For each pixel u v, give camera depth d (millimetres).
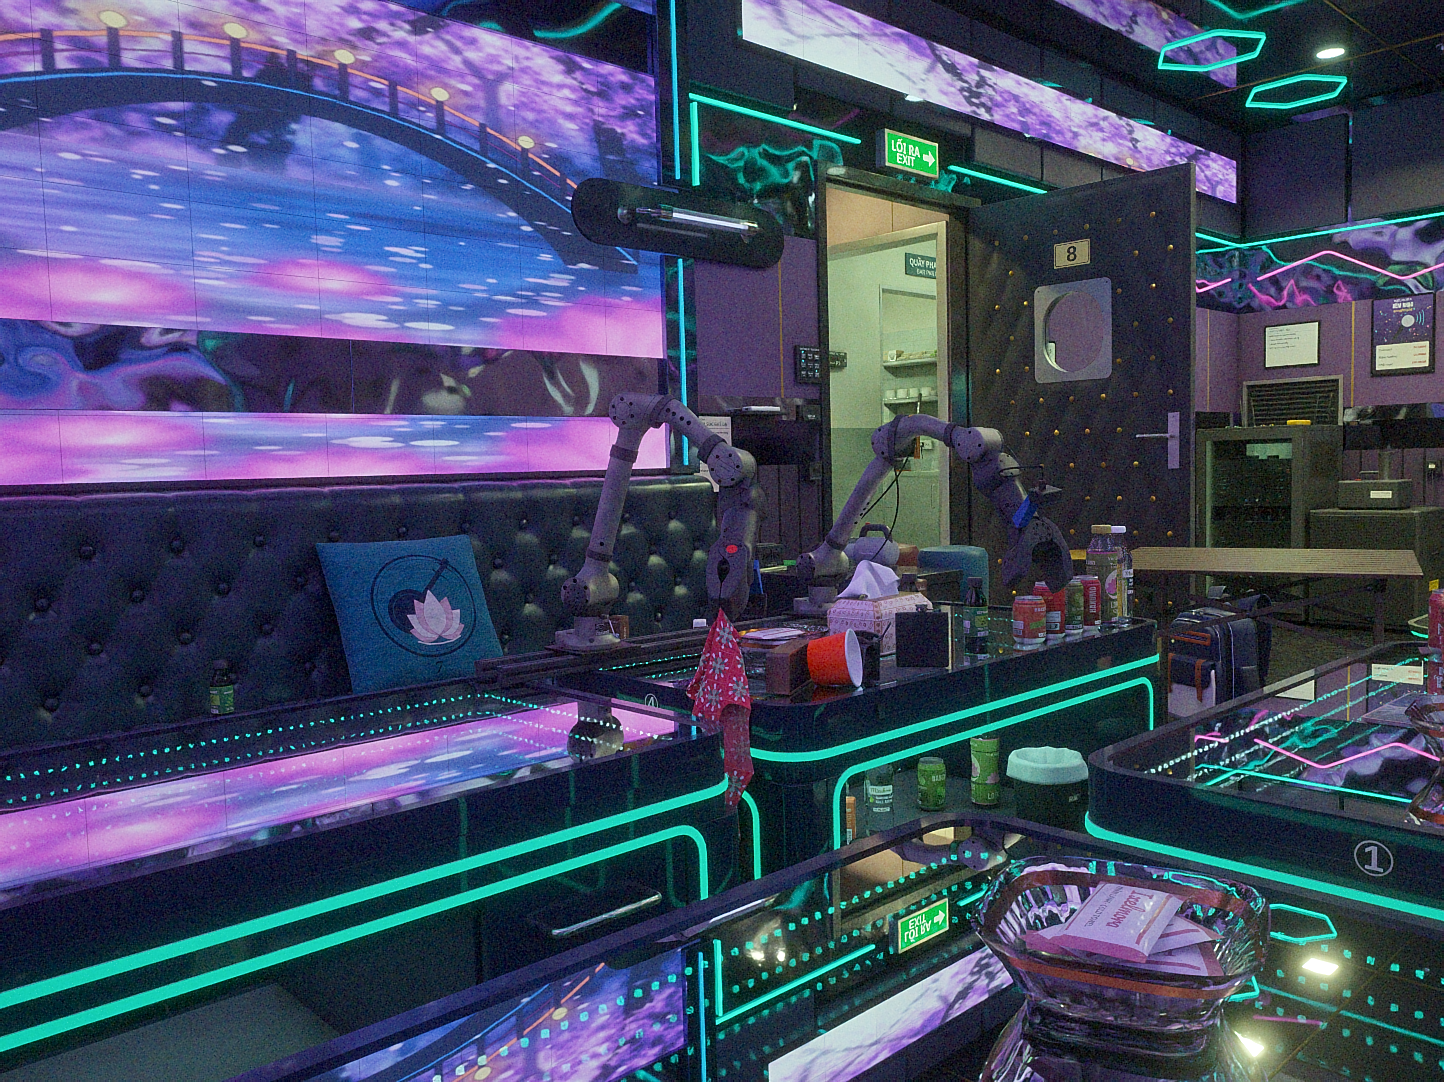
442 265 3274
